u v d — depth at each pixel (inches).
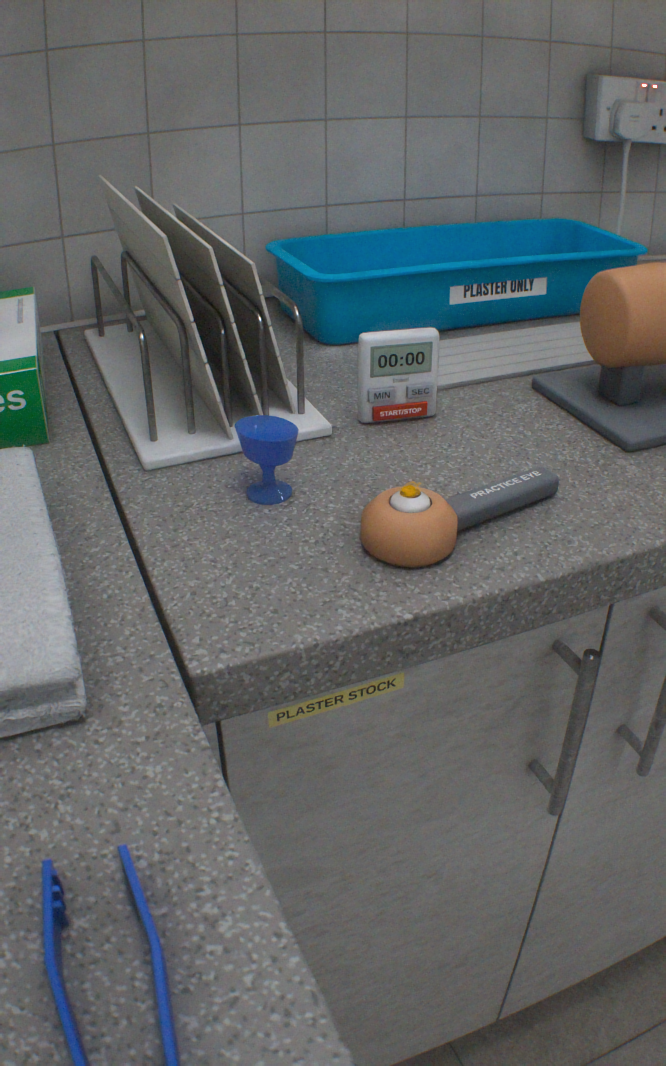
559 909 34.08
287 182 36.69
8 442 26.14
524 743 26.35
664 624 25.02
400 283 32.95
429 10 34.86
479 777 26.30
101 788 14.96
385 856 26.53
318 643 18.62
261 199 36.64
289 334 34.74
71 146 32.30
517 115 39.12
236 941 12.35
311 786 23.33
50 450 26.22
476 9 35.57
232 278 27.47
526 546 21.66
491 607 20.21
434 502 21.11
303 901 26.11
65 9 29.32
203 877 13.39
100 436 27.00
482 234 39.69
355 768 23.67
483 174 40.08
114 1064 10.40
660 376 30.19
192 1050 10.69
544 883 32.10
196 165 34.76
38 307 35.10
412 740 24.03
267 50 33.32
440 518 20.67
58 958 11.55
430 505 21.08
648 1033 42.59
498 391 29.90
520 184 41.11
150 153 33.74
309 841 24.58
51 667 15.89
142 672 17.68
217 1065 10.50
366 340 26.05
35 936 12.19
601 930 37.54
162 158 34.05
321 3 33.04
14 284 34.18
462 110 37.98
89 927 12.43
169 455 25.05
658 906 39.16
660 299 25.57
